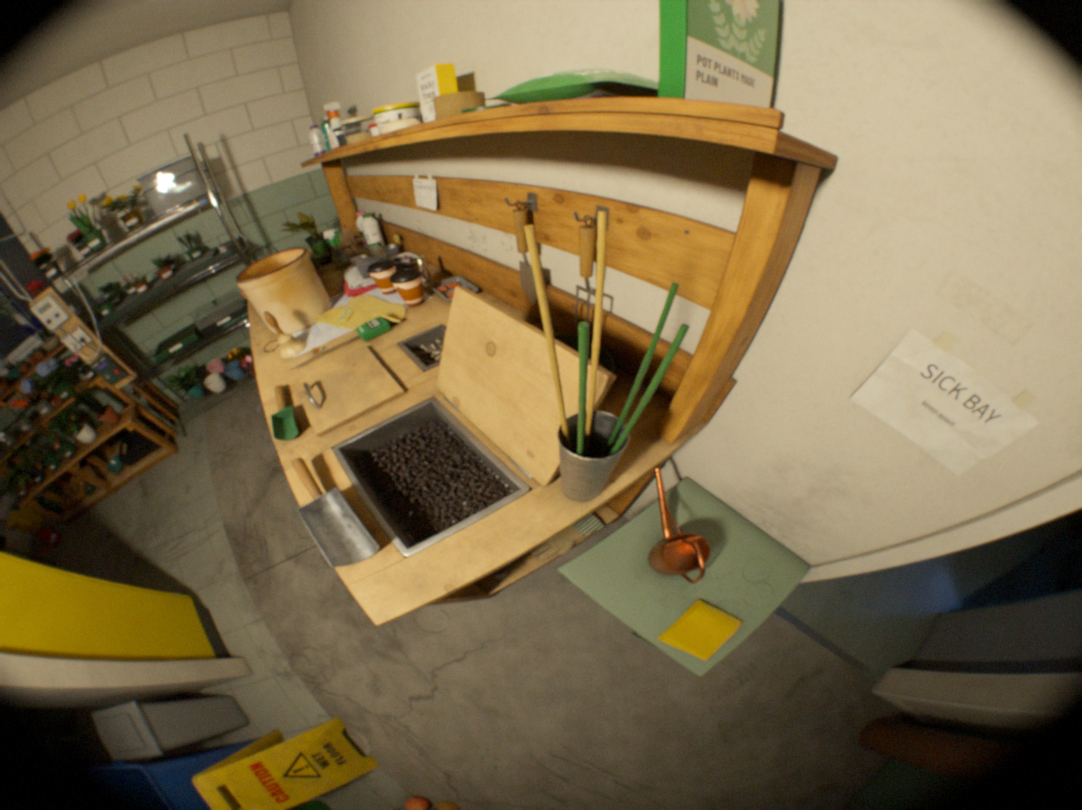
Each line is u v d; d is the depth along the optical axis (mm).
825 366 362
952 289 176
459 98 337
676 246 411
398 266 1044
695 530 671
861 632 688
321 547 405
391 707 653
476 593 804
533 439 496
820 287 309
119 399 1411
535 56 298
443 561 432
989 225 110
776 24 92
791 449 482
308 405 643
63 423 840
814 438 432
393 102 618
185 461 1463
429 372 717
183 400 1810
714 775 340
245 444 1573
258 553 1112
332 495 482
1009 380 152
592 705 684
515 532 467
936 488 267
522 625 961
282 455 568
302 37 594
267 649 762
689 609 529
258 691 587
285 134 1160
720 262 377
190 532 1130
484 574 425
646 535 676
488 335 503
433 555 439
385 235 1302
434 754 495
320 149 959
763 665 706
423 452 640
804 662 667
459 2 238
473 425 614
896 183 161
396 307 907
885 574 855
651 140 328
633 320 613
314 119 1151
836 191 217
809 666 646
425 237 1008
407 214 1051
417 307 908
